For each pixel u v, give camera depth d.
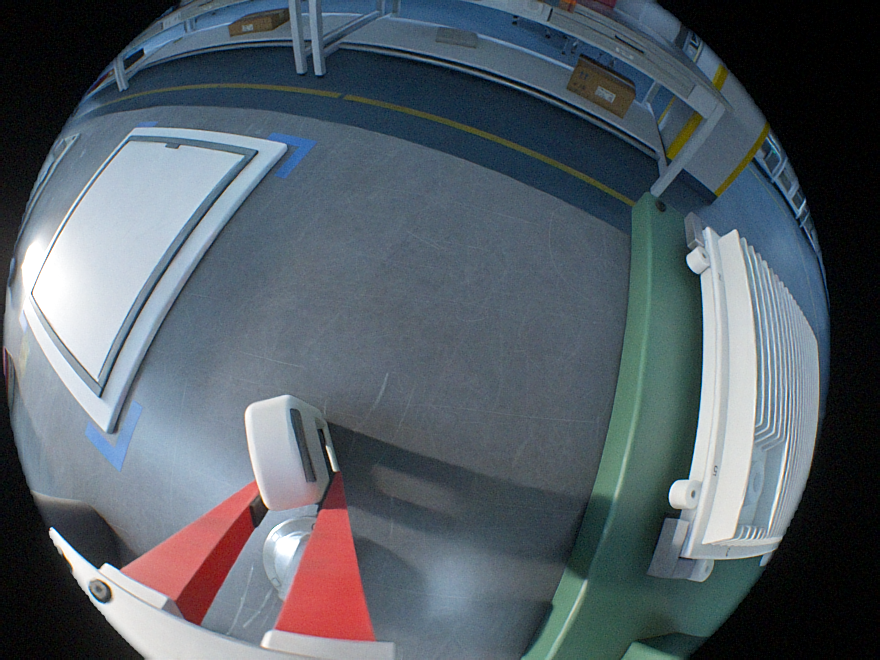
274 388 0.192
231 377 0.191
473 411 0.197
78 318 0.179
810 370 0.140
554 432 0.197
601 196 1.442
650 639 0.118
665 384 0.181
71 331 0.175
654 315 0.197
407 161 0.260
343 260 0.223
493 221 0.245
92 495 0.149
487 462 0.188
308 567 0.076
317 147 0.259
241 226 0.227
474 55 1.522
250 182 0.232
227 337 0.199
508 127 1.548
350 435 0.187
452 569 0.166
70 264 0.193
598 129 1.672
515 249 0.238
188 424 0.178
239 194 0.228
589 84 1.389
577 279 0.235
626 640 0.124
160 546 0.069
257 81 1.598
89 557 0.100
